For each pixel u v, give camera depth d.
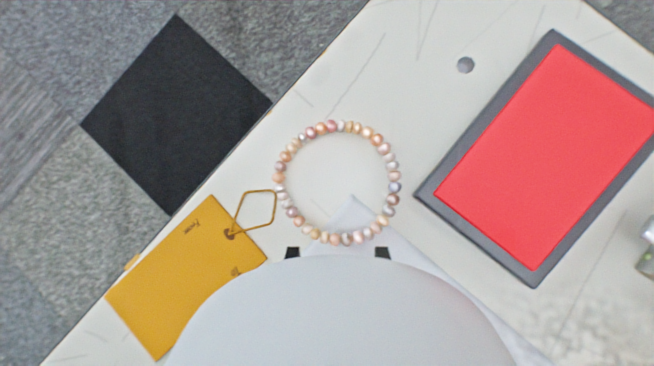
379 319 0.060
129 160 1.187
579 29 0.188
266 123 0.206
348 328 0.058
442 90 0.195
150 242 0.213
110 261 1.181
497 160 0.178
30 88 1.241
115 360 0.211
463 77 0.194
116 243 1.181
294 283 0.070
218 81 1.160
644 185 0.181
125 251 1.176
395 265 0.078
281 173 0.196
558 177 0.174
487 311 0.187
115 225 1.184
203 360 0.058
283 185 0.196
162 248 0.208
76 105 1.218
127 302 0.209
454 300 0.072
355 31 0.202
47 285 1.205
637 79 0.183
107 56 1.211
